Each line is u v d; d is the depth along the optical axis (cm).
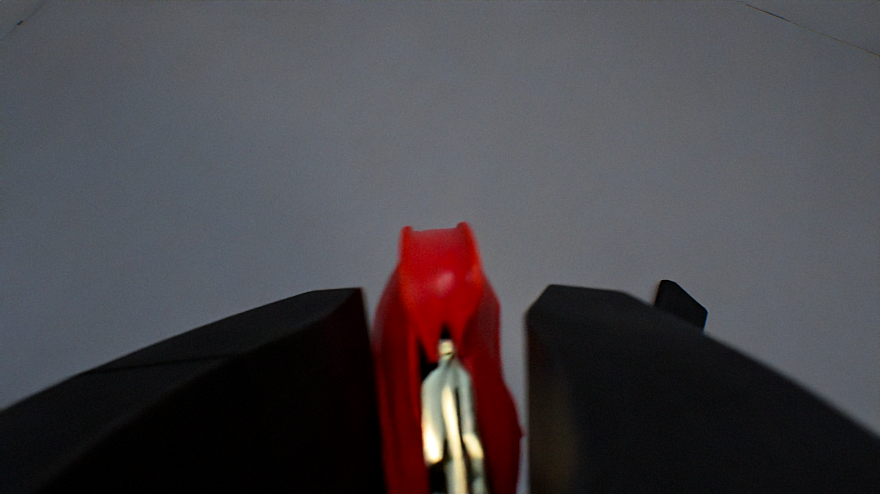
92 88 48.1
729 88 50.2
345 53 50.6
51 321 39.3
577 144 47.1
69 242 41.9
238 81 48.9
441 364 7.8
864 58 52.2
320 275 41.4
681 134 47.9
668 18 53.7
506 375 38.7
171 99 47.9
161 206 43.5
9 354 38.3
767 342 40.2
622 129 47.9
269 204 43.8
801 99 49.9
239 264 41.6
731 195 45.4
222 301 40.3
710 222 44.3
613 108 48.9
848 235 44.2
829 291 42.1
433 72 50.0
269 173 45.0
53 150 45.3
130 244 42.0
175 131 46.5
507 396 8.4
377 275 41.5
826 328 40.8
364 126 47.3
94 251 41.7
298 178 44.9
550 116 48.3
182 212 43.3
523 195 44.8
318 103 48.1
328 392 6.2
